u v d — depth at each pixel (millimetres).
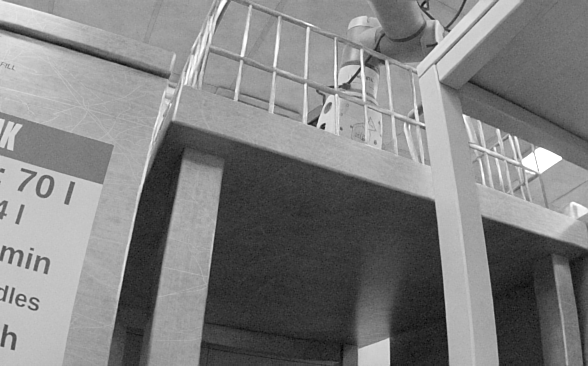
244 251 638
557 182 3856
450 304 318
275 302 810
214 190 437
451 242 336
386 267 664
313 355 1002
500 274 678
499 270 665
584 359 569
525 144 3450
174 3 2561
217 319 918
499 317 748
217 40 2784
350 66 757
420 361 892
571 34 373
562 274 600
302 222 562
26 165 339
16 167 335
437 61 416
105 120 388
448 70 396
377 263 653
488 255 622
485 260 327
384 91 3081
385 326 911
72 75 393
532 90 436
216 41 2791
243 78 3044
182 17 2644
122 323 859
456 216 339
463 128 389
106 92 401
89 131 377
